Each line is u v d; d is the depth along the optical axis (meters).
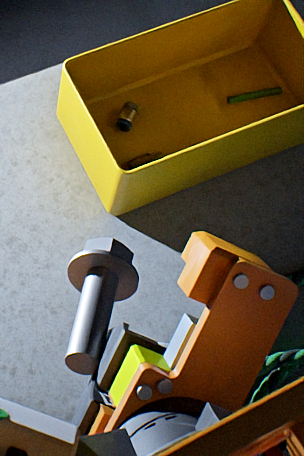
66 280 0.707
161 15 1.928
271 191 0.755
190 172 0.720
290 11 0.755
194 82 0.798
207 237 0.375
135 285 0.464
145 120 0.777
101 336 0.434
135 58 0.757
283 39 0.778
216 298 0.360
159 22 1.919
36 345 0.682
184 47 0.778
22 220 0.729
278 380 0.672
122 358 0.399
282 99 0.795
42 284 0.705
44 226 0.728
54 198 0.740
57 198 0.740
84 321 0.437
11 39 1.877
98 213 0.736
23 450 0.320
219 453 0.220
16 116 0.775
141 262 0.718
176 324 0.696
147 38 0.738
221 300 0.360
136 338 0.398
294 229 0.740
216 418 0.329
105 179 0.708
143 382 0.362
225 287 0.360
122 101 0.785
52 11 1.918
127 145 0.764
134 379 0.364
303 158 0.771
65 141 0.766
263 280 0.361
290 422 0.234
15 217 0.730
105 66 0.747
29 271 0.709
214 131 0.776
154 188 0.716
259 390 0.668
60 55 1.865
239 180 0.758
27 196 0.740
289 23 0.762
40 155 0.759
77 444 0.324
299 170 0.766
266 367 0.666
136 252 0.722
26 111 0.778
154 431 0.346
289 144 0.763
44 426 0.325
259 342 0.366
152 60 0.773
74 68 0.728
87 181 0.749
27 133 0.768
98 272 0.459
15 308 0.695
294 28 0.758
